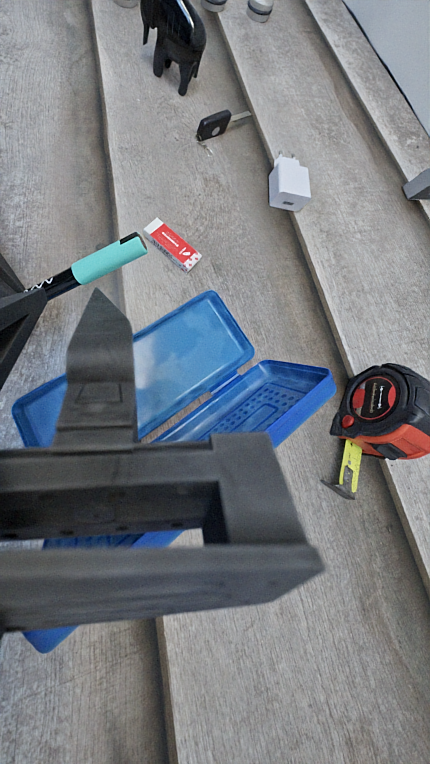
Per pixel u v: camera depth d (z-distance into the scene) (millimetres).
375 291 300
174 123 341
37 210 267
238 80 395
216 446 62
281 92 402
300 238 309
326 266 301
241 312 264
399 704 181
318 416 240
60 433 62
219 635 179
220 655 175
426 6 415
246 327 259
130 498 59
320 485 221
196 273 271
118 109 334
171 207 295
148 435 213
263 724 167
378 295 299
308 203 331
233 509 52
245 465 58
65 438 61
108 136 316
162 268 267
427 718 181
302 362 256
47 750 150
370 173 370
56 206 272
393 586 204
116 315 99
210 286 269
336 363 261
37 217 264
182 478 56
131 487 56
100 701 160
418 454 188
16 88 319
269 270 287
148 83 360
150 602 55
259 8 445
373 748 172
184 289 263
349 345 271
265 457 60
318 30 485
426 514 226
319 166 358
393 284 308
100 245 265
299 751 166
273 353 254
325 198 338
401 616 199
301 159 357
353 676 182
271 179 322
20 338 123
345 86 435
